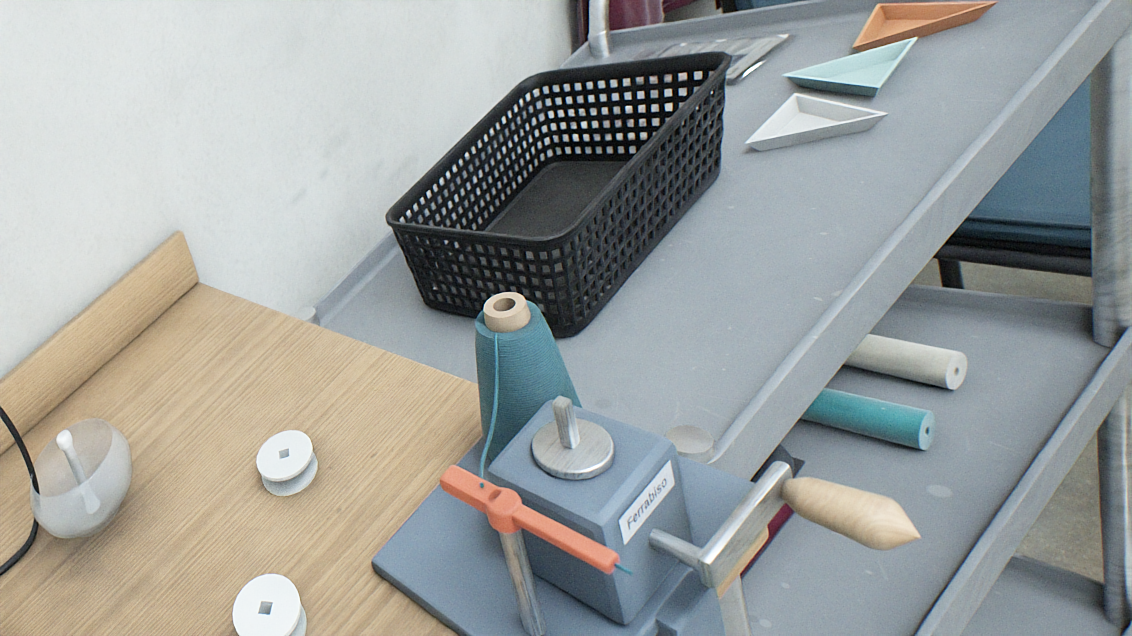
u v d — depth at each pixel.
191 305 0.826
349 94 0.943
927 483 0.737
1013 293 1.347
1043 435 0.729
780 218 0.643
